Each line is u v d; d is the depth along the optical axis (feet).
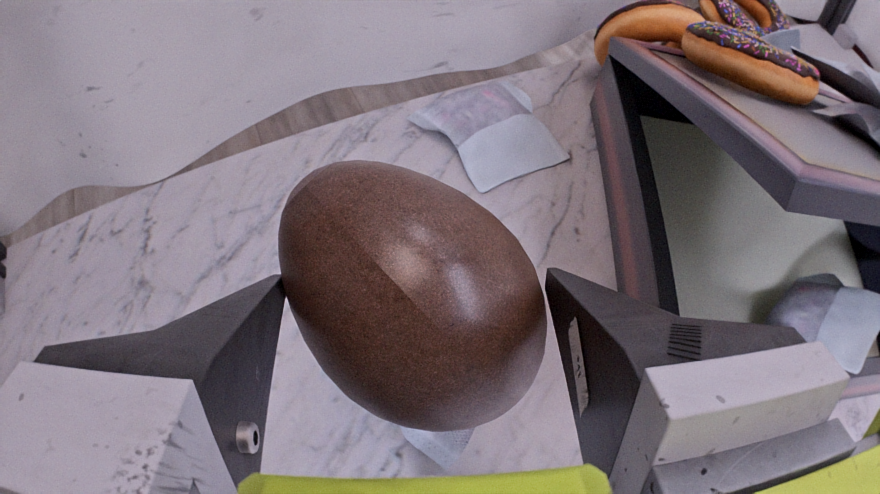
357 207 0.384
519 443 0.925
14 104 0.871
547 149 1.283
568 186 1.246
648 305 0.339
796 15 1.914
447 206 0.401
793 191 0.516
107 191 4.394
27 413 0.194
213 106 1.155
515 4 1.289
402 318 0.362
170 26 0.919
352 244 0.373
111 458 0.182
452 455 0.845
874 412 0.950
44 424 0.190
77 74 0.857
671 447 0.221
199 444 0.231
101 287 1.021
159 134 1.085
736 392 0.222
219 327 0.308
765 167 0.577
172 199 1.157
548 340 1.039
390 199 0.389
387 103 5.135
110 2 0.776
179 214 1.136
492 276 0.383
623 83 1.192
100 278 1.032
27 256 1.039
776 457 0.217
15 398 0.201
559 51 5.784
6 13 0.688
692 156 1.294
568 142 1.322
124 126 1.010
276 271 1.080
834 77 0.925
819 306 0.913
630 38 1.225
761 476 0.208
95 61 0.850
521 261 0.414
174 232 1.110
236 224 1.133
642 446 0.239
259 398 0.342
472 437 0.928
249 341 0.331
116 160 1.084
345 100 5.128
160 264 1.065
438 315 0.364
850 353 0.808
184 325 0.309
